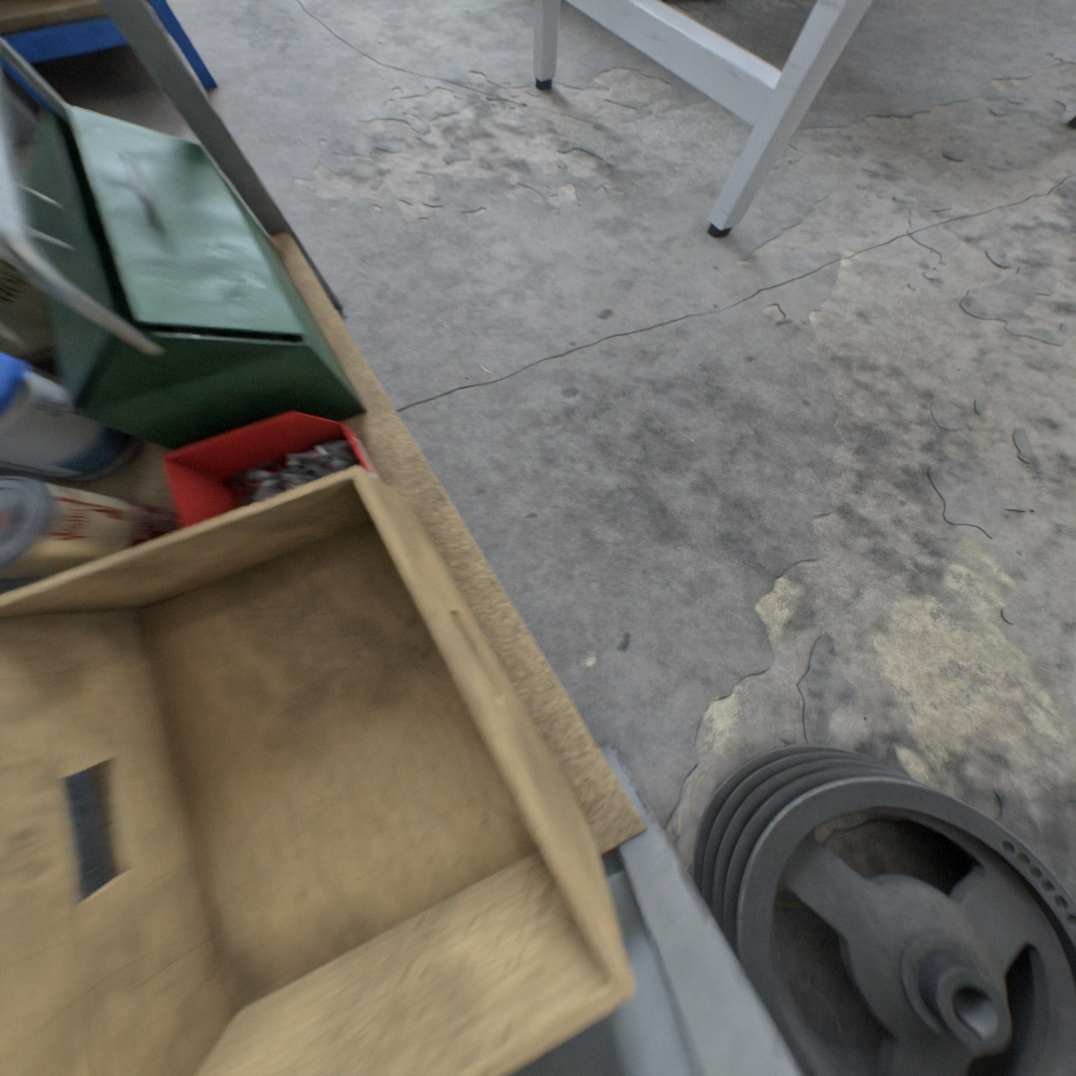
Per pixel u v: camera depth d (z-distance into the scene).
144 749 0.278
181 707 0.308
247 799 0.284
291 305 0.343
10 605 0.236
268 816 0.280
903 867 0.389
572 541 0.523
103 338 0.248
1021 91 0.935
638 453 0.572
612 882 0.351
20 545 0.246
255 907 0.262
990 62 0.985
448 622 0.239
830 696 0.448
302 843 0.274
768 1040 0.149
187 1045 0.214
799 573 0.504
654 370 0.630
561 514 0.538
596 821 0.282
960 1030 0.267
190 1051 0.214
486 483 0.558
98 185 0.301
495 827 0.276
